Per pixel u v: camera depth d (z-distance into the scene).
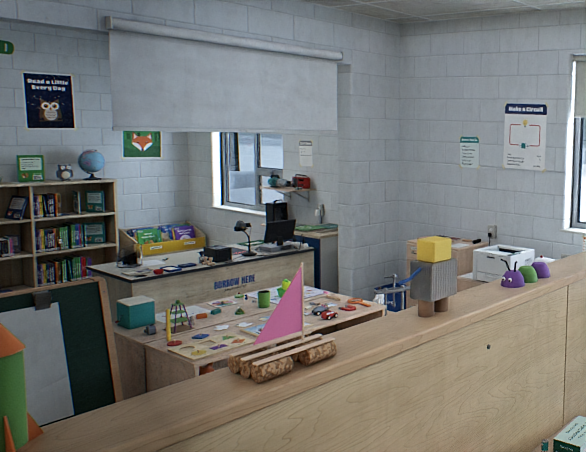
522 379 1.272
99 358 2.582
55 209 6.663
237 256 5.351
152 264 4.959
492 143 5.496
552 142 5.170
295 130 5.057
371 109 5.748
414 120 5.964
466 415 1.117
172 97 4.218
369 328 0.996
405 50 5.956
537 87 5.211
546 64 5.145
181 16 4.232
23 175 6.515
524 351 1.269
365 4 5.085
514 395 1.250
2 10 3.418
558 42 5.069
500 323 1.186
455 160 5.733
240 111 4.645
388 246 6.079
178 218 8.050
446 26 5.671
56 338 2.466
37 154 6.711
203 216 8.008
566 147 5.114
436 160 5.854
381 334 0.969
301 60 5.058
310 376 0.808
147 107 4.088
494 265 4.844
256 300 3.545
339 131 5.652
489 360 1.164
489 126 5.500
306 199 6.897
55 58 6.778
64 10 3.661
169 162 7.896
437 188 5.874
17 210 6.420
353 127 5.584
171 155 7.910
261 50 4.749
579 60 5.026
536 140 5.249
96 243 7.129
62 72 6.844
